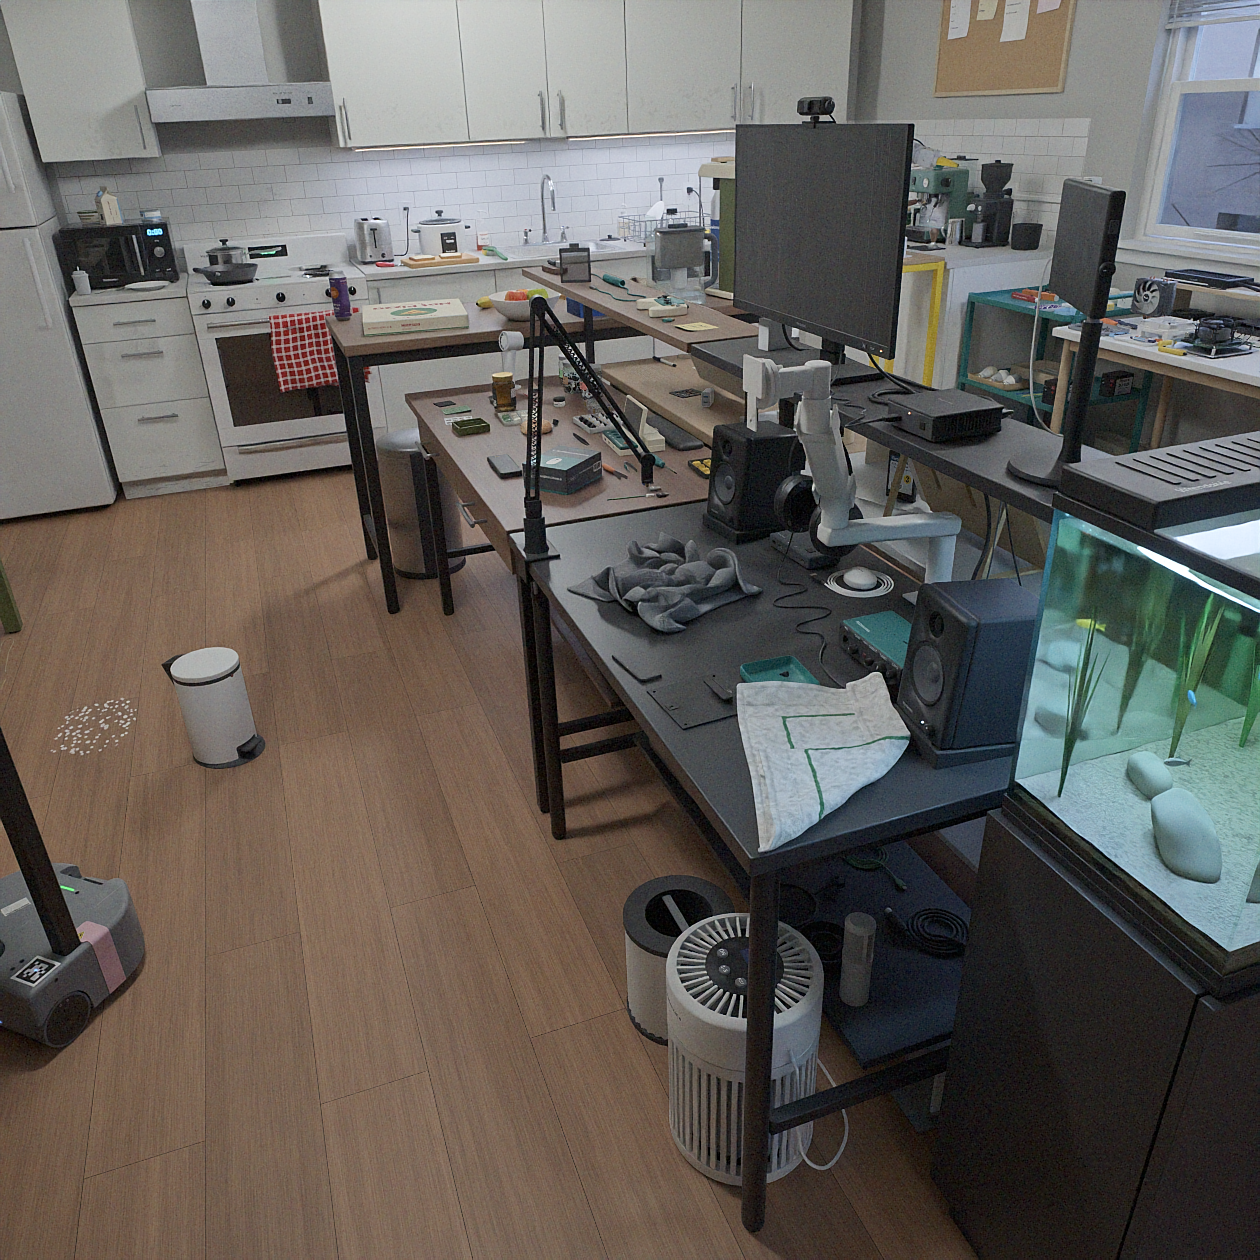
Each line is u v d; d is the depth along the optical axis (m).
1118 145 4.085
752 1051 1.366
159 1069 1.853
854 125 1.509
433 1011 1.949
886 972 1.667
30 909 2.013
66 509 4.489
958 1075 1.415
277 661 3.241
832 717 1.412
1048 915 1.163
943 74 4.947
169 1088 1.816
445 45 4.577
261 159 4.803
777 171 1.742
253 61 4.430
